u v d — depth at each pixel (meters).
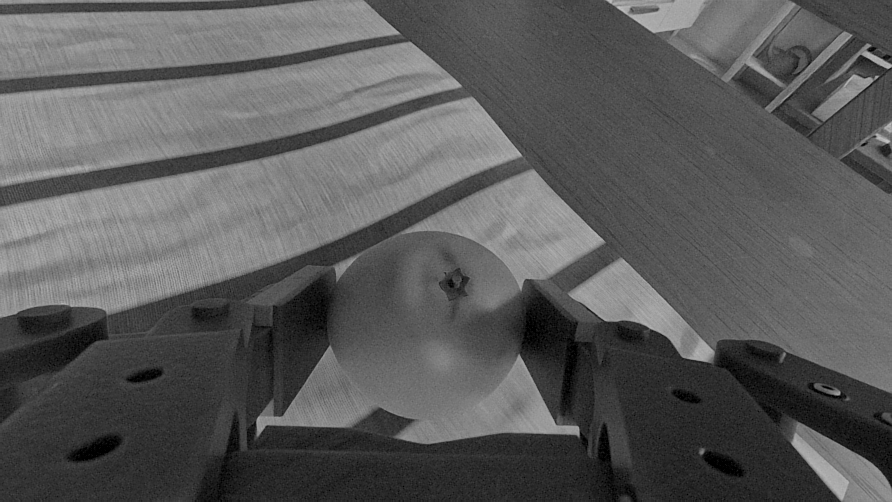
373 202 0.150
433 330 0.074
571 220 0.170
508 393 0.118
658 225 0.185
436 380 0.076
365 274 0.080
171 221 0.125
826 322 0.173
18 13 0.166
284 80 0.181
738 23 2.372
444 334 0.075
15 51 0.153
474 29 0.263
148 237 0.120
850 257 0.208
